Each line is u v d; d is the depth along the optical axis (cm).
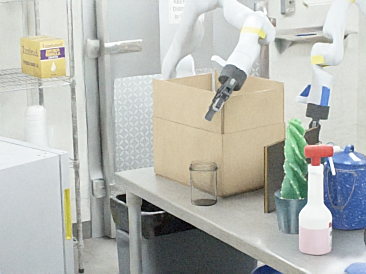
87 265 538.6
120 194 403.0
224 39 584.1
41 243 407.5
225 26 582.8
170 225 382.7
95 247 564.7
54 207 409.7
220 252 397.8
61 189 411.7
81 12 551.8
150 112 570.3
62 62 510.6
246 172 336.1
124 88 560.1
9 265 397.6
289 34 615.1
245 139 333.5
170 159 350.8
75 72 556.7
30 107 509.5
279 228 300.7
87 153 569.0
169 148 350.3
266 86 346.6
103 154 568.6
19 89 494.7
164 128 350.8
